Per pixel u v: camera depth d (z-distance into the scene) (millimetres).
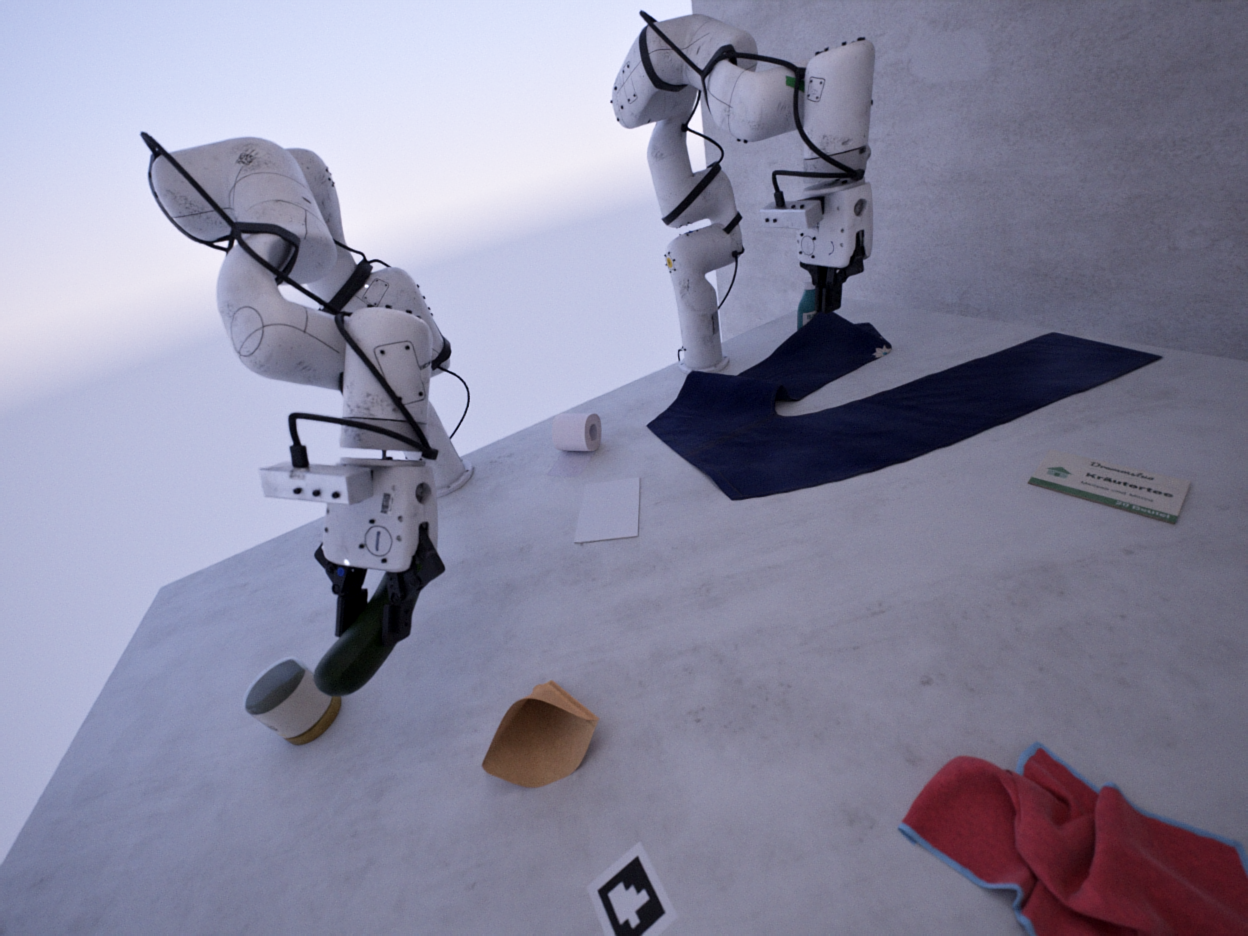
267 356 383
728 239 961
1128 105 802
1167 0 722
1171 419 636
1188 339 855
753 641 512
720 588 581
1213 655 402
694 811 397
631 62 735
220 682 648
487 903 379
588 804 420
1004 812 348
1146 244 852
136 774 557
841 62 503
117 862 476
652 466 833
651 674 508
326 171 621
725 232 959
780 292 1738
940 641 465
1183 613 434
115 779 558
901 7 1031
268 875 434
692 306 1013
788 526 639
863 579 544
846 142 545
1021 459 640
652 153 903
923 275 1238
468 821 432
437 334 811
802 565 580
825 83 520
